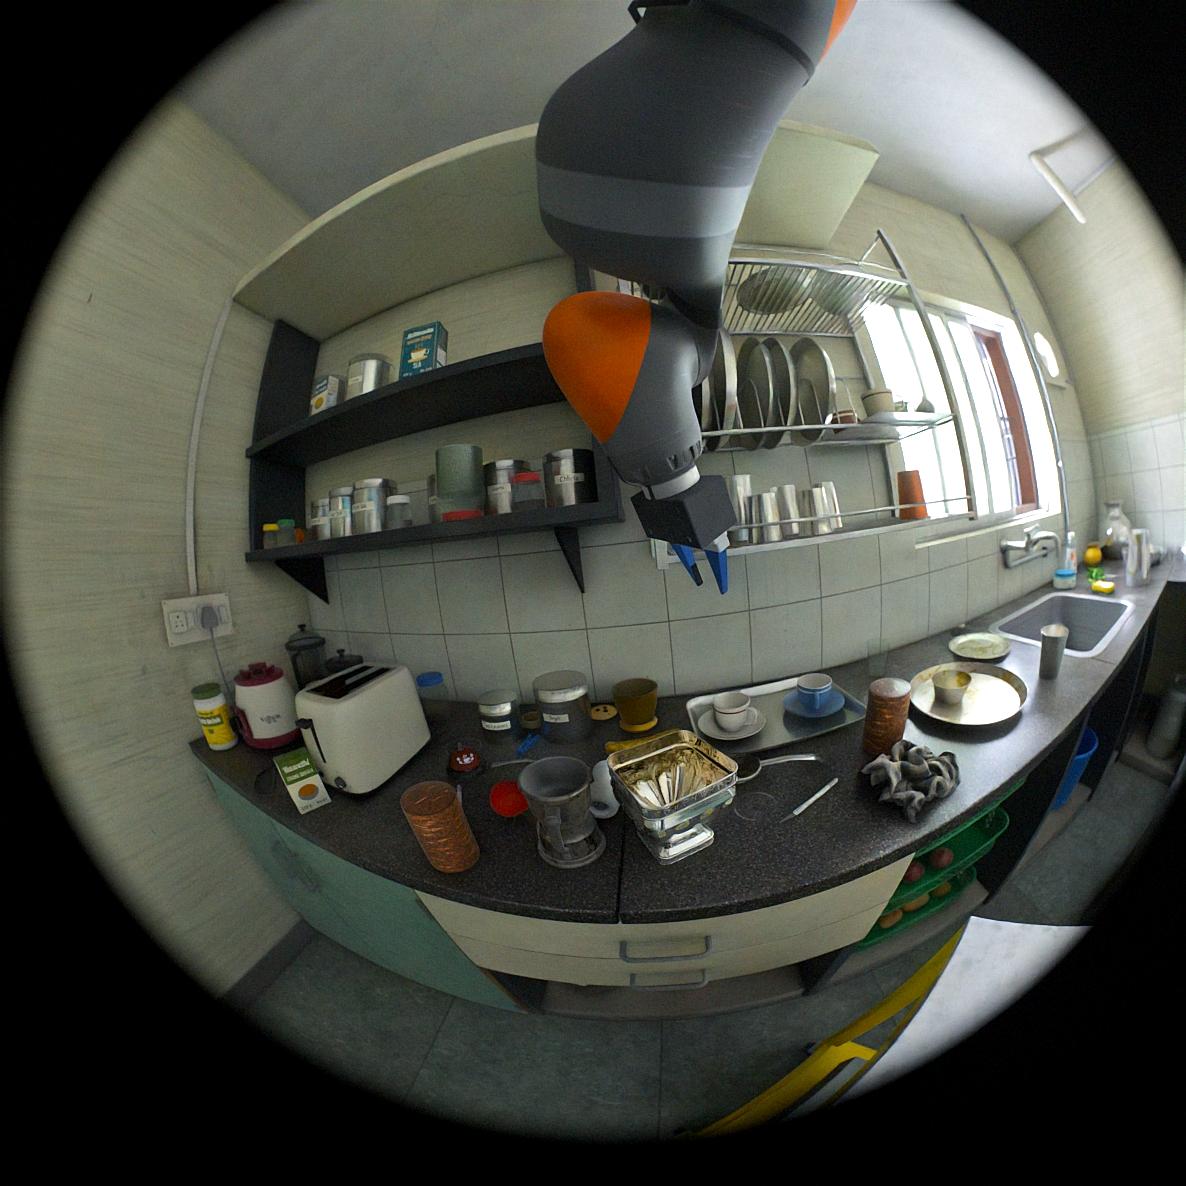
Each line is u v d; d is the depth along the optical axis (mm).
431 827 277
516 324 876
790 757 440
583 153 107
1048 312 679
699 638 814
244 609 639
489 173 512
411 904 259
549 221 160
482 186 546
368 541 619
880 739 398
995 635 564
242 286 491
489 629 852
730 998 266
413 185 477
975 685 439
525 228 726
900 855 204
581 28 285
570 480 702
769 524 516
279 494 795
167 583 382
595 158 108
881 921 324
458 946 256
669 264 169
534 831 376
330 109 296
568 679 687
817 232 731
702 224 144
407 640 870
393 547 812
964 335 858
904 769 311
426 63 292
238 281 504
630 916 227
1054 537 499
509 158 481
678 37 51
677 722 678
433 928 256
